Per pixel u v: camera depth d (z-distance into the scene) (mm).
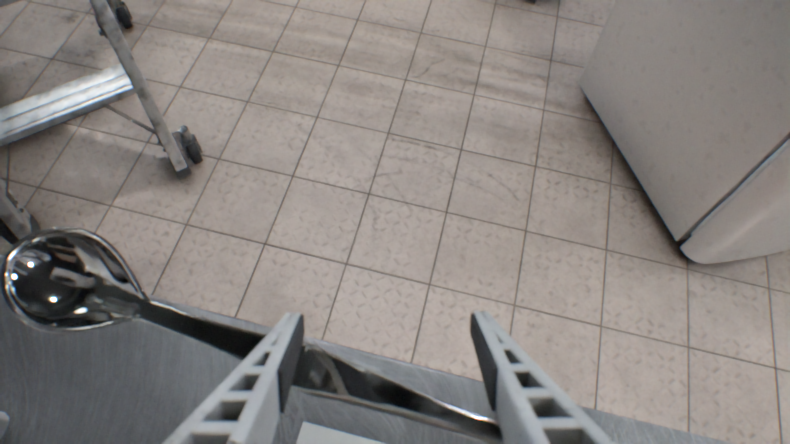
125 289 187
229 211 1433
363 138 1568
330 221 1433
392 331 1298
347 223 1432
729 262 1428
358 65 1703
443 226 1442
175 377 347
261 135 1557
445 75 1700
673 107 1292
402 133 1583
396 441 335
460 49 1757
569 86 1702
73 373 345
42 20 1741
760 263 1431
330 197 1468
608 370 1275
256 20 1780
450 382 354
